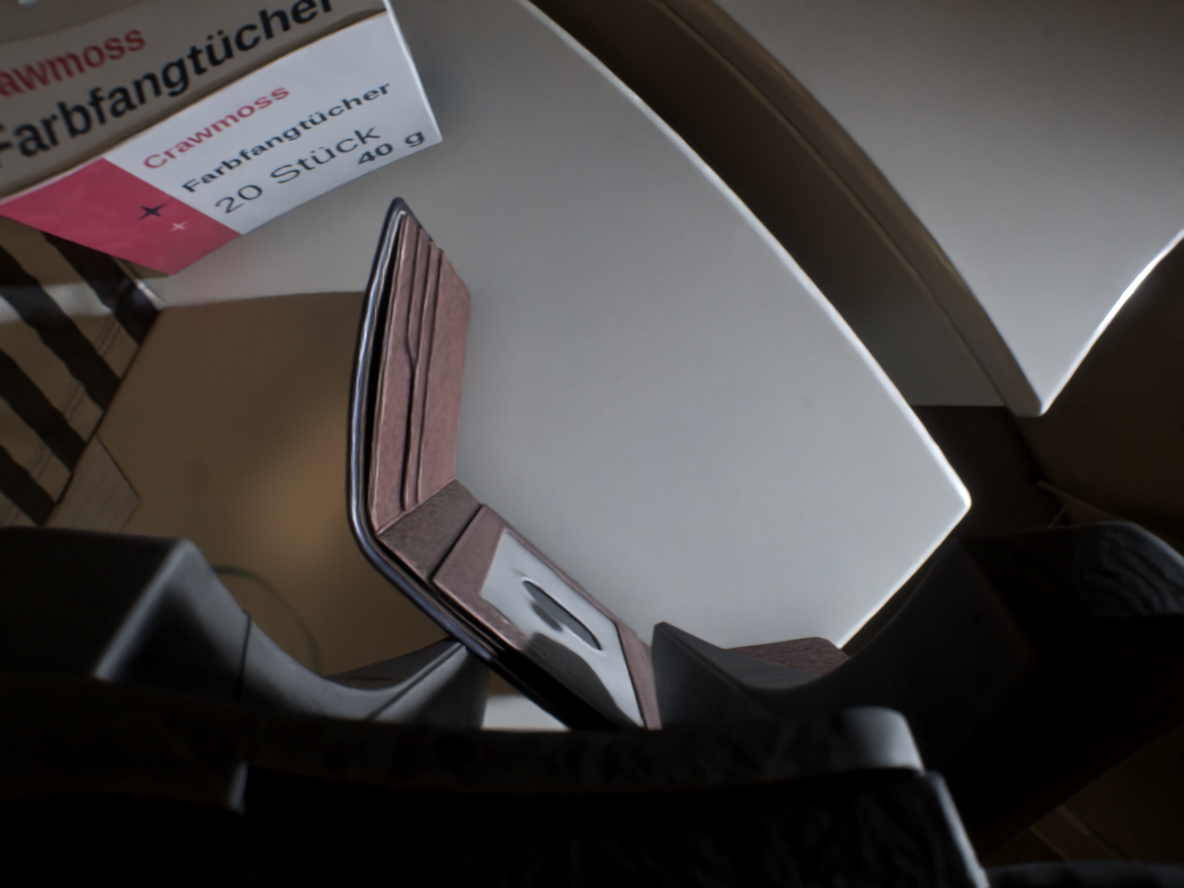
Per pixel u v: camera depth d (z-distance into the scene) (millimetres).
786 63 212
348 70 138
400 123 179
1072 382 990
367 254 207
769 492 220
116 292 198
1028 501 1294
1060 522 1306
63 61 116
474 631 117
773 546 222
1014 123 219
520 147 208
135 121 118
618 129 210
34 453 198
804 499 221
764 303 216
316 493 210
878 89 214
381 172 205
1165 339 733
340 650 214
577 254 211
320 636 213
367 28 124
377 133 179
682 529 219
